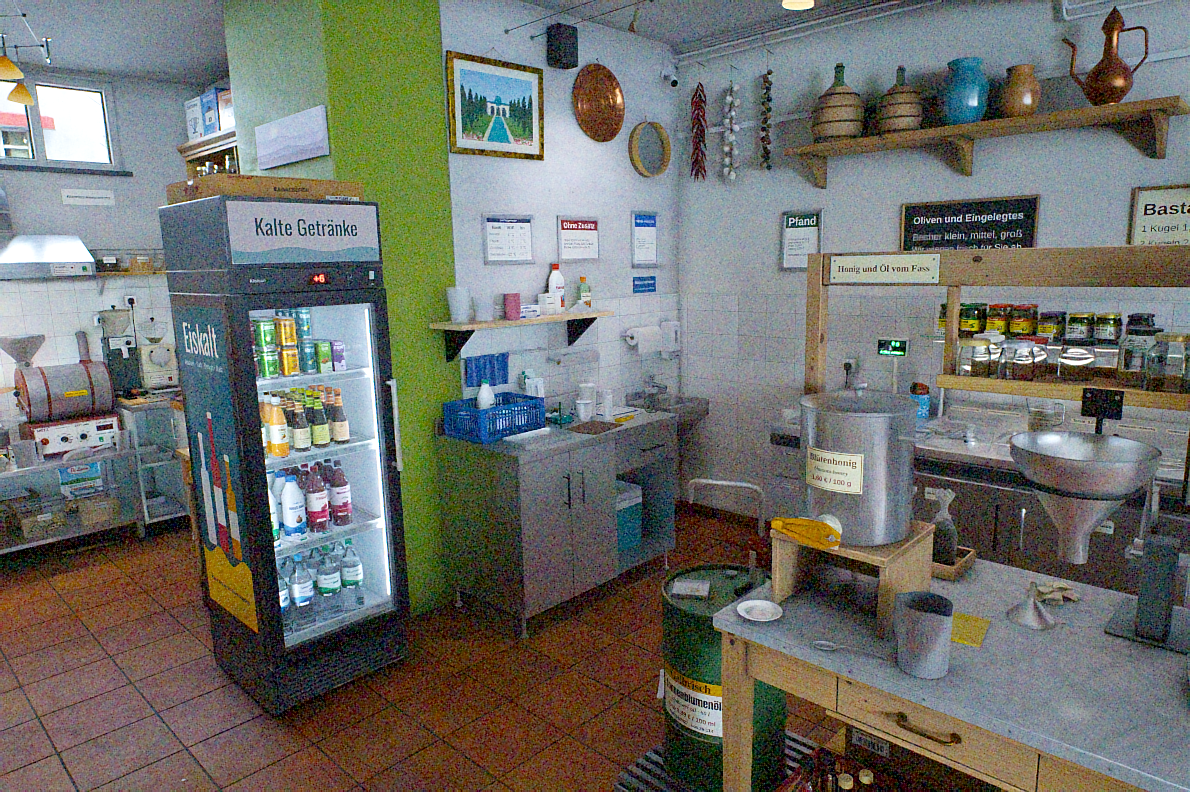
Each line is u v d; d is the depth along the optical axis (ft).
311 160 11.013
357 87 10.728
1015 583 6.642
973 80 11.263
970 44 11.894
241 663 10.172
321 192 9.452
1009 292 12.033
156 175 17.525
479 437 11.603
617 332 15.236
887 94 12.143
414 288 11.748
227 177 8.602
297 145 11.086
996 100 11.255
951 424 12.214
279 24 11.072
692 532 15.956
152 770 8.779
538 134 13.139
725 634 6.204
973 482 10.426
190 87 17.841
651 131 15.236
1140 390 5.096
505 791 8.284
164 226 9.724
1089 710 4.794
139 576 14.370
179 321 9.858
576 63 13.185
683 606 7.461
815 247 14.187
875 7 12.690
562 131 13.610
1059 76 11.106
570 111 13.697
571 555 11.949
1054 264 5.374
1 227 14.923
